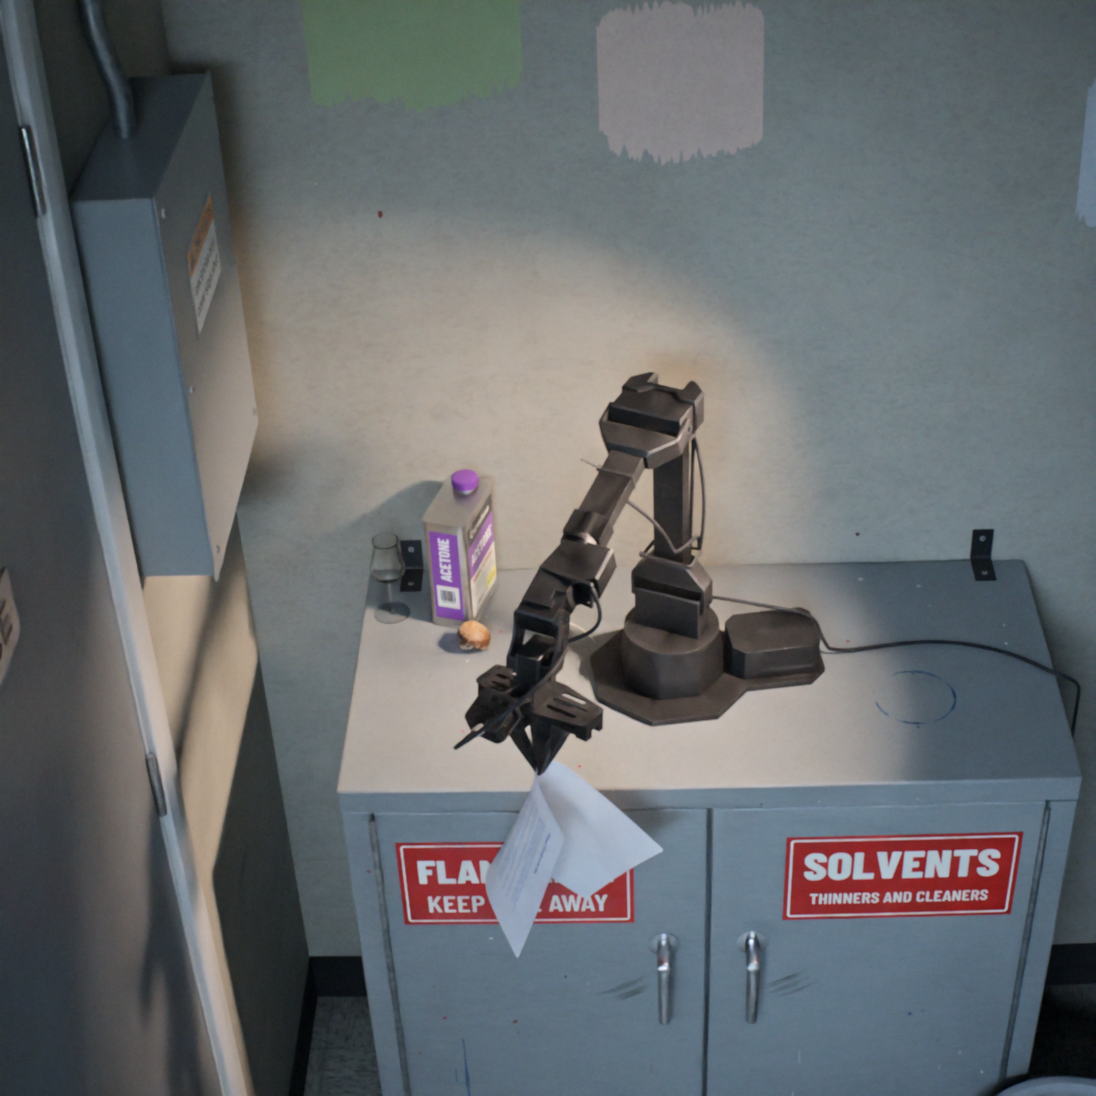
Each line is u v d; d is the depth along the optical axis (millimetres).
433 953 2646
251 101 2434
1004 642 2645
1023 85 2383
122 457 2118
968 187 2467
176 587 2415
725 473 2733
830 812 2472
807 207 2493
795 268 2544
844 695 2576
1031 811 2462
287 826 3153
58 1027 1868
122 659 2155
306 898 3248
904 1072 2764
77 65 1990
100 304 2009
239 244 2551
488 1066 2780
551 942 2626
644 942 2620
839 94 2401
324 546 2829
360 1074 3243
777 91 2403
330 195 2507
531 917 2296
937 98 2398
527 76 2403
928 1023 2701
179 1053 2367
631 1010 2700
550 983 2673
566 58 2388
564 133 2446
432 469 2746
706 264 2546
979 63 2369
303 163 2482
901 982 2653
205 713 2565
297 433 2718
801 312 2582
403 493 2771
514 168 2476
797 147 2445
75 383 1971
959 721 2522
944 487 2733
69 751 1940
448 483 2707
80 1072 1936
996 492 2735
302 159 2478
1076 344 2593
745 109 2418
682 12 2347
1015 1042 2721
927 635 2666
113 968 2078
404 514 2791
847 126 2426
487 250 2545
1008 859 2511
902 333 2594
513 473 2745
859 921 2585
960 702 2552
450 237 2536
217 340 2227
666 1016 2631
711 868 2538
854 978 2650
